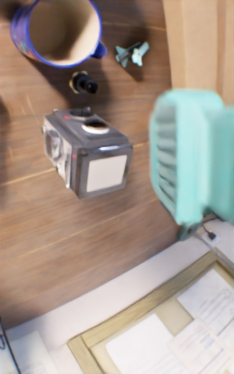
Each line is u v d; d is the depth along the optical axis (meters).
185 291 0.880
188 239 1.133
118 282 0.928
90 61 0.313
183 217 0.065
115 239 0.692
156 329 0.749
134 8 0.289
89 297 0.864
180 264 1.012
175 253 1.061
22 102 0.296
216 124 0.054
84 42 0.225
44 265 0.566
